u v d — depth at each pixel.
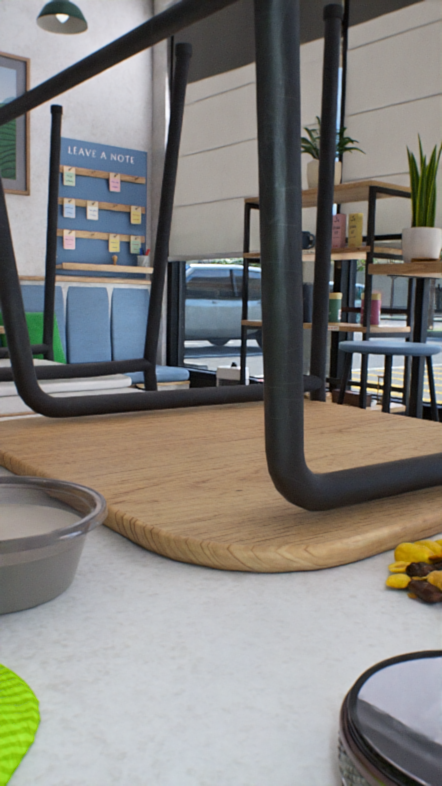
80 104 4.063
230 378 3.499
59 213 4.044
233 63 3.767
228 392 0.710
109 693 0.212
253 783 0.173
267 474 0.440
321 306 0.794
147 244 4.453
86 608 0.270
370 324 2.819
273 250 0.300
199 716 0.201
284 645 0.244
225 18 3.799
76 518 0.311
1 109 0.517
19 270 3.947
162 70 4.258
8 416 0.720
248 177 3.722
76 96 4.042
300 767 0.179
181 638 0.248
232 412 0.684
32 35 3.839
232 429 0.592
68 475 0.425
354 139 3.153
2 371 0.852
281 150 0.288
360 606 0.278
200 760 0.181
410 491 0.394
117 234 4.282
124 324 4.319
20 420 0.611
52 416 0.602
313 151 3.052
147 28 0.350
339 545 0.317
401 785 0.141
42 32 3.872
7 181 3.831
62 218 4.059
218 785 0.172
